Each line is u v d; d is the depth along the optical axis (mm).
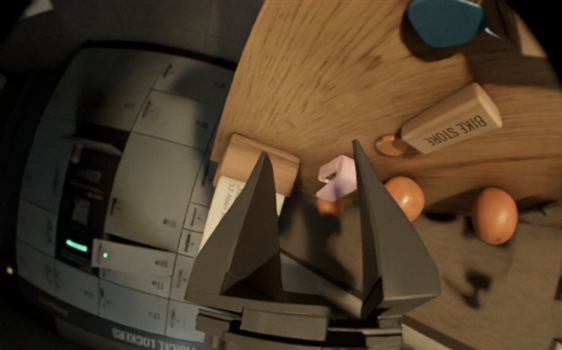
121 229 845
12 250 823
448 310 251
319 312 57
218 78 916
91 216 780
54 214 675
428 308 296
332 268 629
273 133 257
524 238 132
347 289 539
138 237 882
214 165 976
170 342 980
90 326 791
